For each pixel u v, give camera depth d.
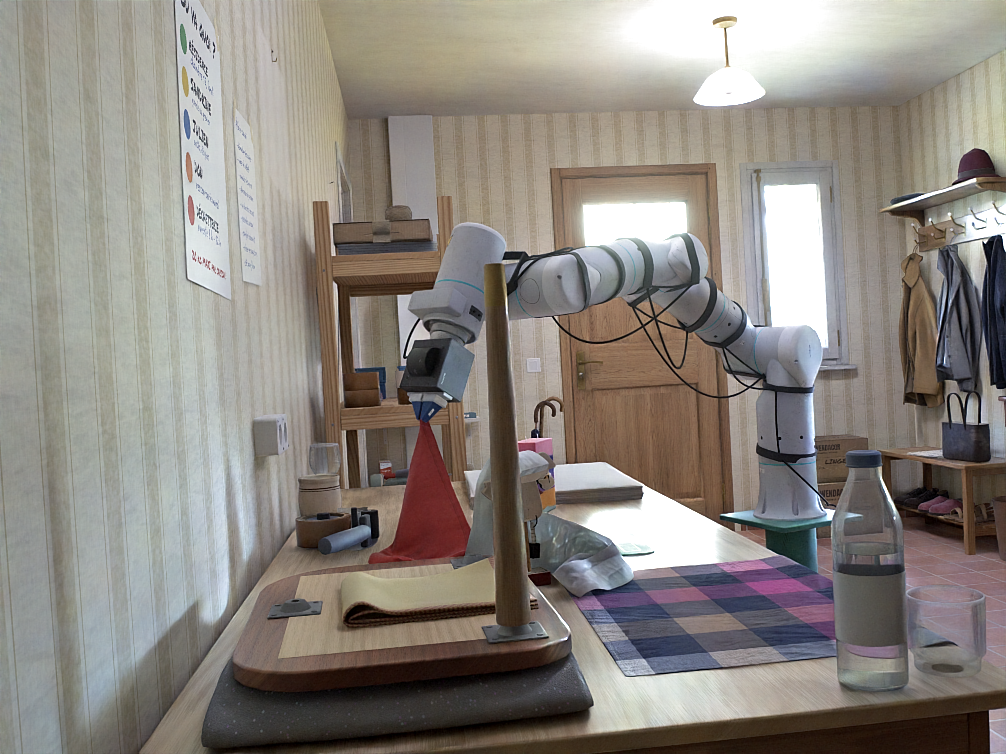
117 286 0.910
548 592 1.308
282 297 2.132
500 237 1.644
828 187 5.692
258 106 1.914
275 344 1.978
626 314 5.602
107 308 0.876
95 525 0.809
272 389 1.899
